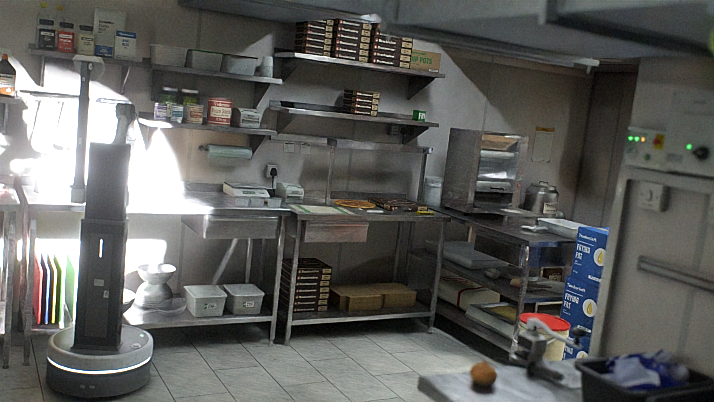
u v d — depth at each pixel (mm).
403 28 2068
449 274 5845
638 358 1937
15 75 3830
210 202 4252
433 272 5759
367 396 3854
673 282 2117
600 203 6150
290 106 4612
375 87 5189
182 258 4699
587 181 6287
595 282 4243
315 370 4136
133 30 4294
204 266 4786
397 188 5441
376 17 5091
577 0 1485
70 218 4309
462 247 5404
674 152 2006
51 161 3920
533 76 5911
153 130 4324
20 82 4044
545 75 5973
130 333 3739
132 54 4096
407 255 5524
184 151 4579
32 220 3640
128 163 3414
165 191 4449
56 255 4107
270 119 4831
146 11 4312
